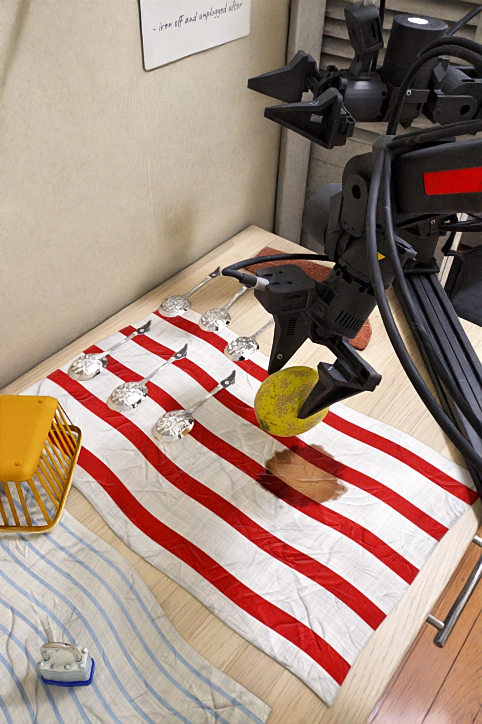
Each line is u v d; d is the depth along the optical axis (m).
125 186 0.781
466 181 0.423
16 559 0.600
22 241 0.692
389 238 0.392
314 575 0.593
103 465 0.683
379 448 0.707
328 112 0.677
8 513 0.637
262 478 0.674
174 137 0.810
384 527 0.632
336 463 0.691
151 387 0.772
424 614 0.568
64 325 0.811
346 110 0.686
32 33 0.587
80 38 0.630
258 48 0.862
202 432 0.720
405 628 0.558
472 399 0.726
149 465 0.684
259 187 1.032
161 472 0.678
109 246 0.809
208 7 0.746
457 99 0.721
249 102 0.903
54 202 0.702
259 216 1.075
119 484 0.665
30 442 0.599
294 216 1.138
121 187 0.776
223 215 0.986
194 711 0.505
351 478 0.676
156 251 0.892
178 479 0.672
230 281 0.938
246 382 0.781
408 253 0.552
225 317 0.865
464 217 1.042
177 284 0.930
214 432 0.720
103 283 0.833
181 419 0.722
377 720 1.255
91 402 0.752
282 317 0.650
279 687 0.520
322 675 0.526
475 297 1.977
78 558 0.601
